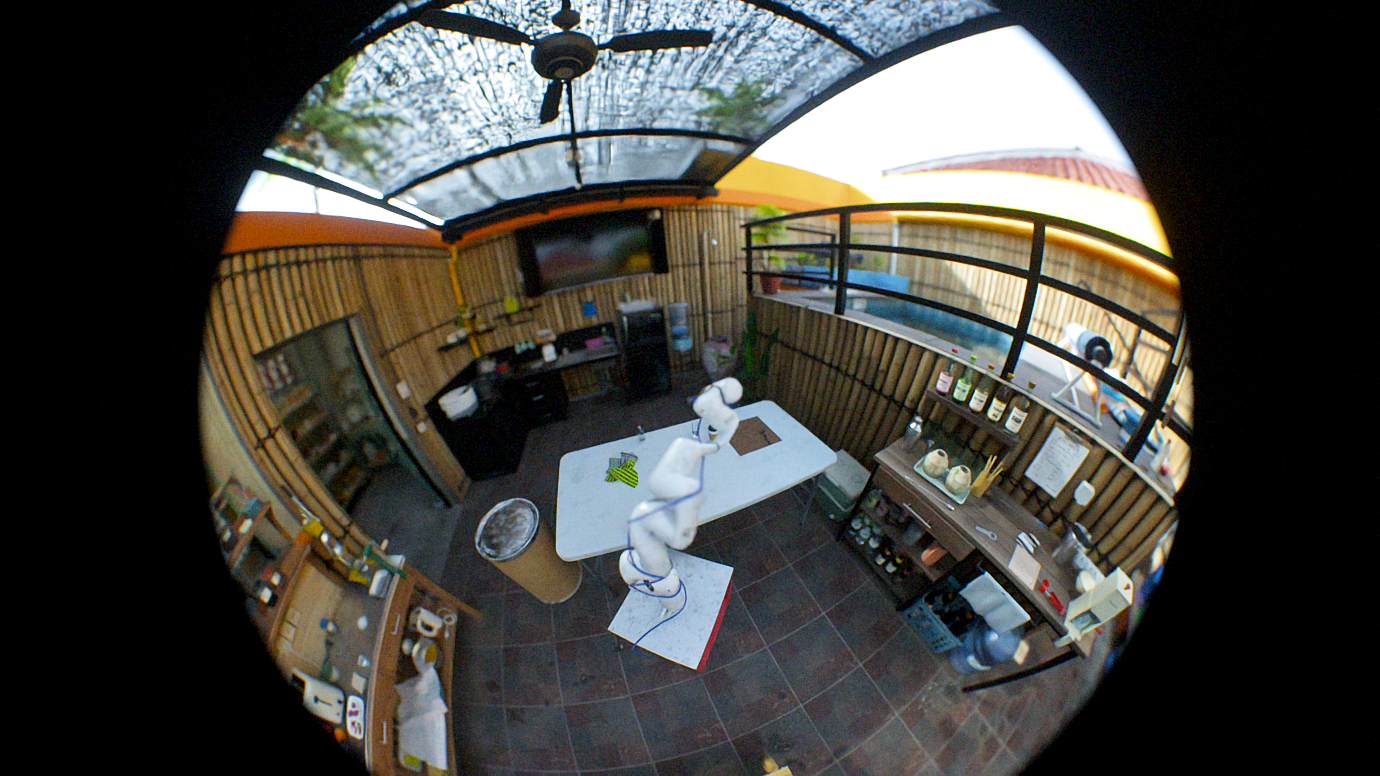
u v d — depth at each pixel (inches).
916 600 36.65
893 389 54.88
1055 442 17.35
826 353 74.35
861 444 68.18
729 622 45.42
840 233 54.77
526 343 119.50
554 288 108.41
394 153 19.98
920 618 31.95
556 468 93.94
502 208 78.59
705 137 62.21
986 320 28.58
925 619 30.62
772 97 42.29
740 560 59.50
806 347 83.16
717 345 128.82
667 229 120.91
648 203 108.91
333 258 20.26
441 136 26.10
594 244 106.41
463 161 39.28
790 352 91.88
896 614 37.74
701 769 16.73
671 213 116.49
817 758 15.32
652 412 126.31
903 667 26.37
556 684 30.49
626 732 23.38
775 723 24.06
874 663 29.79
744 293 153.28
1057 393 20.90
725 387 29.00
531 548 40.54
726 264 140.52
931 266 106.86
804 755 16.61
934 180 79.60
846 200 143.50
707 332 155.87
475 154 39.93
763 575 54.98
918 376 46.50
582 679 32.70
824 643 37.27
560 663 35.11
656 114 49.95
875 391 59.74
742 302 156.12
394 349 50.41
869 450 65.87
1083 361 11.65
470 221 74.80
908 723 14.91
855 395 67.28
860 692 25.26
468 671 26.43
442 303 80.77
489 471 84.91
